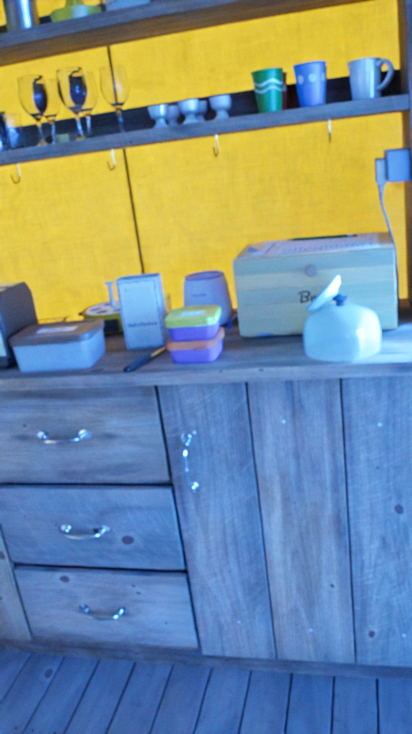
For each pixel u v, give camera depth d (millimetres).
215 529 1466
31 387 1406
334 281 1259
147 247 1818
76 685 1679
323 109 1317
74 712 1601
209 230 1774
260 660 1635
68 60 1681
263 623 1534
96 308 1725
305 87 1342
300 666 1614
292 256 1376
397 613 1441
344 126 1591
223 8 1330
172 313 1373
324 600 1471
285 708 1527
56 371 1420
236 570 1495
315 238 1542
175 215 1777
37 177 1812
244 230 1745
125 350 1512
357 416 1293
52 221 1853
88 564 1588
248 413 1351
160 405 1479
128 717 1558
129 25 1377
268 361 1303
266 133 1639
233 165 1692
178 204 1766
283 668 1629
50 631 1703
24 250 1896
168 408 1381
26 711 1611
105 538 1546
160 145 1714
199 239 1791
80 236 1847
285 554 1449
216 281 1567
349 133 1597
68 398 1428
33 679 1716
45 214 1848
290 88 1515
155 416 1395
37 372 1431
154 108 1439
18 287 1511
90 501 1516
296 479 1374
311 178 1648
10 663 1784
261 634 1547
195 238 1793
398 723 1443
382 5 1485
